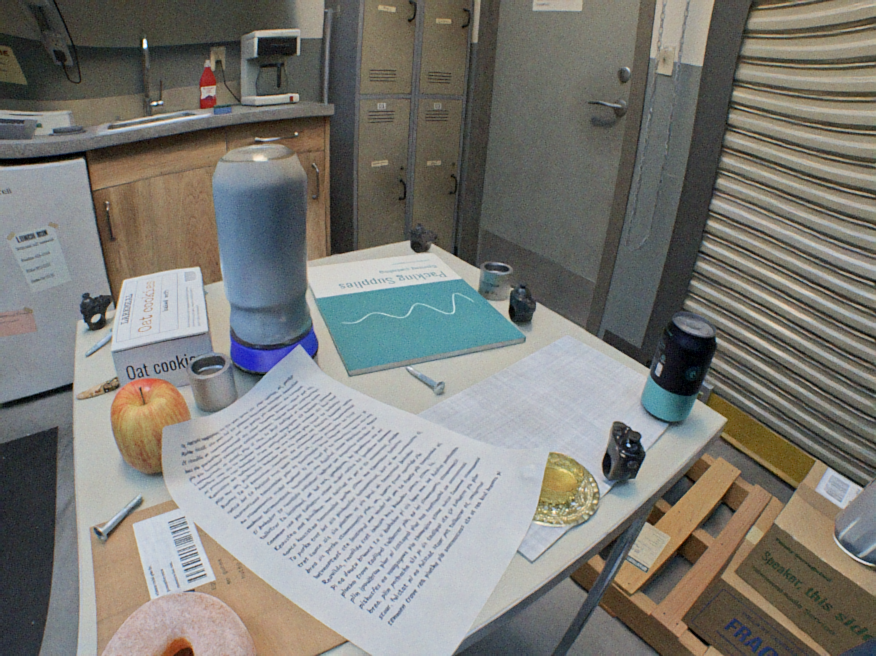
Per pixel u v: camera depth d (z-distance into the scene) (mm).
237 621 229
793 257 1190
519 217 2269
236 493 342
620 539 583
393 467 386
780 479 1338
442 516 346
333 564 300
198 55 1692
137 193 1385
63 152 1137
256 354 457
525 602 299
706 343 401
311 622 259
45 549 937
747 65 1116
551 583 313
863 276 1021
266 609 262
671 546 1008
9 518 995
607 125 1716
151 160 1365
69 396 1453
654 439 431
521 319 610
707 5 1173
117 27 1449
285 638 246
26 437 1245
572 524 342
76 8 1363
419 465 390
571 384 502
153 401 336
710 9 1171
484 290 664
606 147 1755
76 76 1444
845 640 579
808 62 990
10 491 1063
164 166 1405
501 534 333
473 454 404
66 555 934
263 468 369
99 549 272
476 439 422
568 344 573
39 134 1296
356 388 479
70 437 1282
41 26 1336
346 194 2155
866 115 928
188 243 1593
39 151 1096
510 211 2307
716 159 1289
